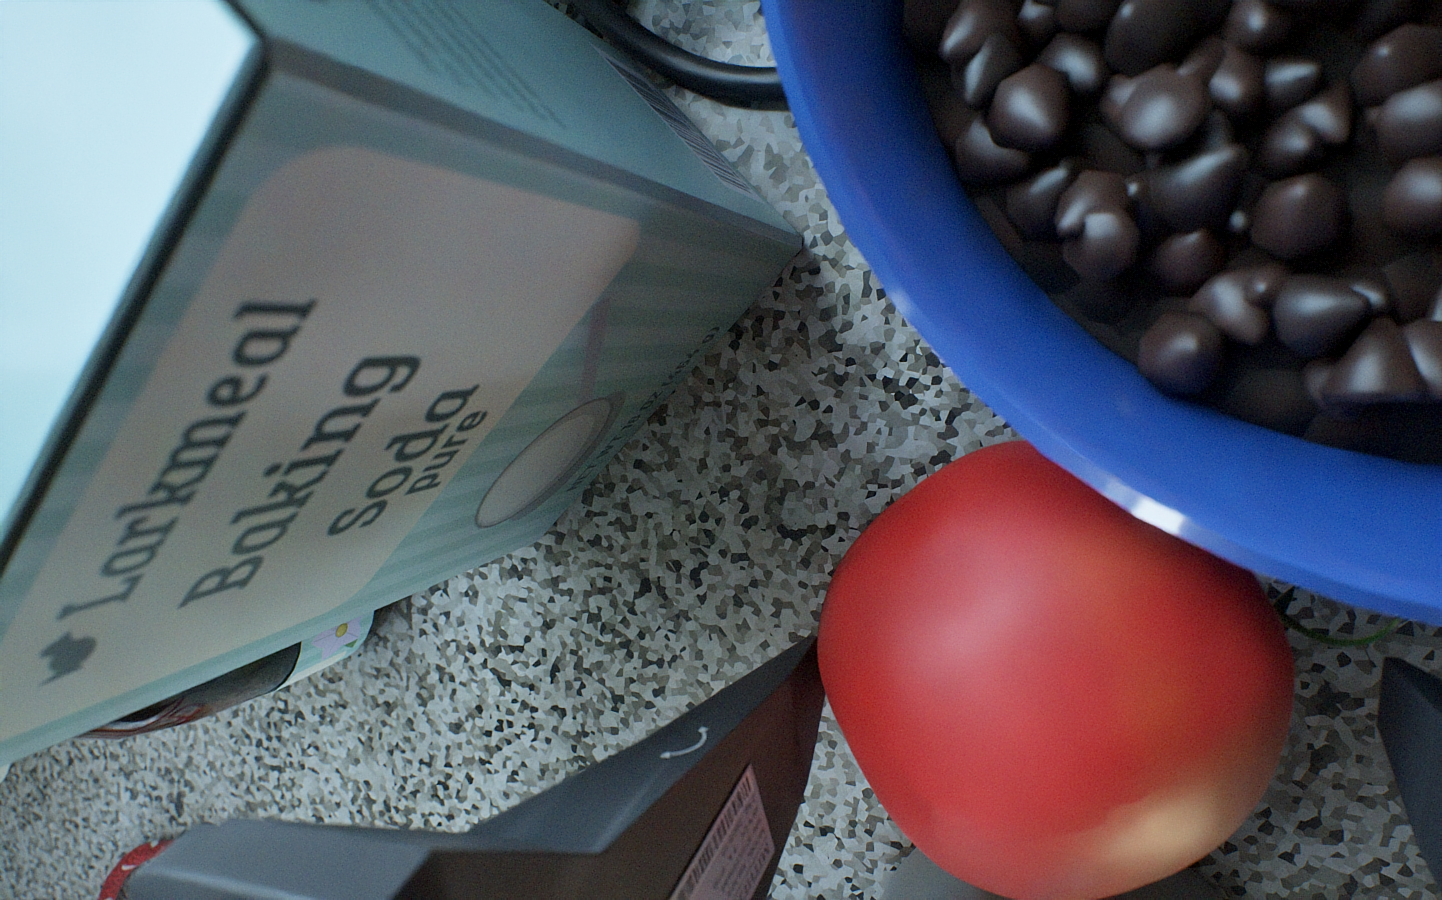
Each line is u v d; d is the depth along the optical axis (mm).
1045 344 91
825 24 86
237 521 85
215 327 61
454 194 68
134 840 259
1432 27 79
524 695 195
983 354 81
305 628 123
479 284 82
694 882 92
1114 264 89
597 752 190
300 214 58
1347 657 134
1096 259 90
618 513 178
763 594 169
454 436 107
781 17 82
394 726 212
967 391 148
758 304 159
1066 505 93
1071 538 90
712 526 170
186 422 67
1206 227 87
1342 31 82
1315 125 83
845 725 109
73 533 67
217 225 54
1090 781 85
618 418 154
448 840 71
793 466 162
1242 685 86
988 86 90
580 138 83
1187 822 87
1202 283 92
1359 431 91
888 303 150
